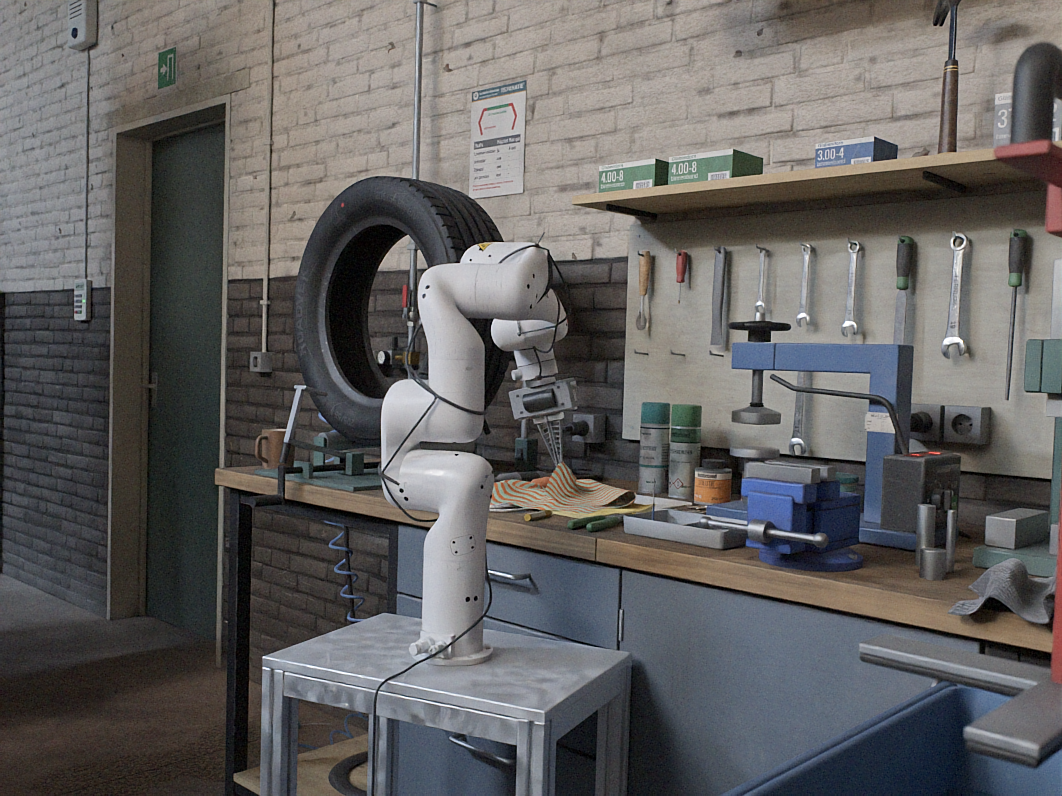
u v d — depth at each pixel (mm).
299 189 3496
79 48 4600
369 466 2423
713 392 2354
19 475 5187
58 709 3390
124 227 4464
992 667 684
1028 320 1889
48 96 4898
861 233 2107
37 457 5029
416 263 2996
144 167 4515
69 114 4740
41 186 4968
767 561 1516
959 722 1144
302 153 3480
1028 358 1551
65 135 4772
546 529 1771
